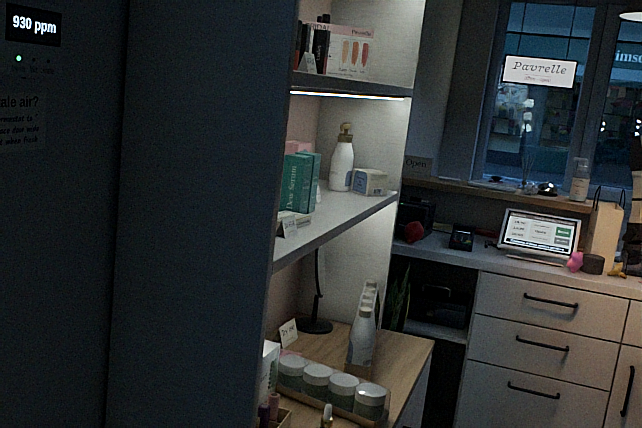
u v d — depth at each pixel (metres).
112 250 1.036
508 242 2.367
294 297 1.867
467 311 2.547
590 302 2.185
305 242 1.094
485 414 2.354
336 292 1.863
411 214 2.459
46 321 0.918
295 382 1.399
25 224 0.847
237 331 0.973
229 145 0.933
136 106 0.971
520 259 2.352
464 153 4.194
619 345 2.176
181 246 0.982
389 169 1.762
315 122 1.782
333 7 1.746
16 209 0.828
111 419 1.071
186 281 0.988
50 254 0.902
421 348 1.747
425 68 3.258
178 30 0.932
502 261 2.292
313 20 1.637
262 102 0.907
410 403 1.540
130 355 1.041
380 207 1.580
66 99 0.880
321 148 1.814
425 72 3.276
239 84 0.914
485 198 2.782
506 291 2.267
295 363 1.410
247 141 0.923
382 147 1.760
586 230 2.673
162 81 0.952
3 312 0.837
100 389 1.071
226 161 0.938
